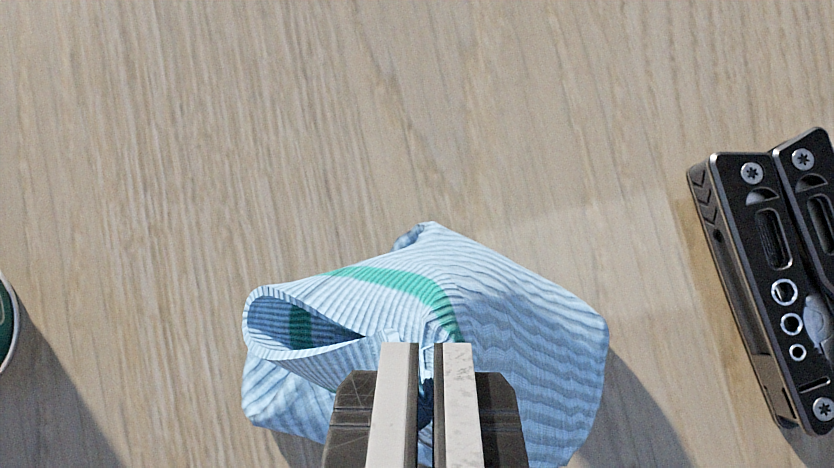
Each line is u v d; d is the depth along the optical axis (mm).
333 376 139
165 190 250
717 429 236
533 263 245
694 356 240
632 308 242
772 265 225
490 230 247
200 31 258
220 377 241
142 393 241
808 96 251
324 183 250
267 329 160
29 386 242
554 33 256
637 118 251
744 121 251
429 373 119
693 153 249
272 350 147
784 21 255
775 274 219
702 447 235
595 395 206
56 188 251
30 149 253
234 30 258
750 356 236
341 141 252
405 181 249
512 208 248
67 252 248
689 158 249
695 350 240
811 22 255
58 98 256
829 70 253
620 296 243
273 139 252
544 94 253
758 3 257
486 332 142
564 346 202
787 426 230
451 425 92
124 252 248
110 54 258
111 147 253
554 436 177
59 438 239
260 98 254
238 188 250
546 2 258
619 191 248
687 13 256
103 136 253
